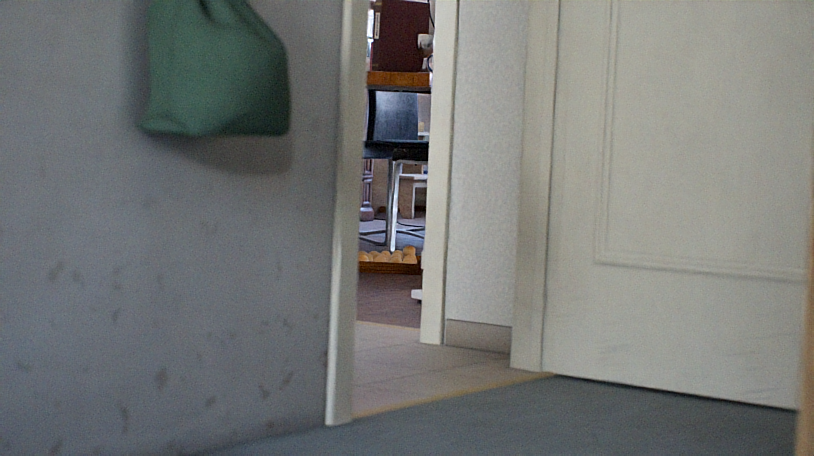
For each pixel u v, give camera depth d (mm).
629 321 3743
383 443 2989
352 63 3106
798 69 3491
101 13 2571
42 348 2520
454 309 4303
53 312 2534
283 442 2956
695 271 3632
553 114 3886
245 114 2586
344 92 3101
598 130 3777
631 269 3737
